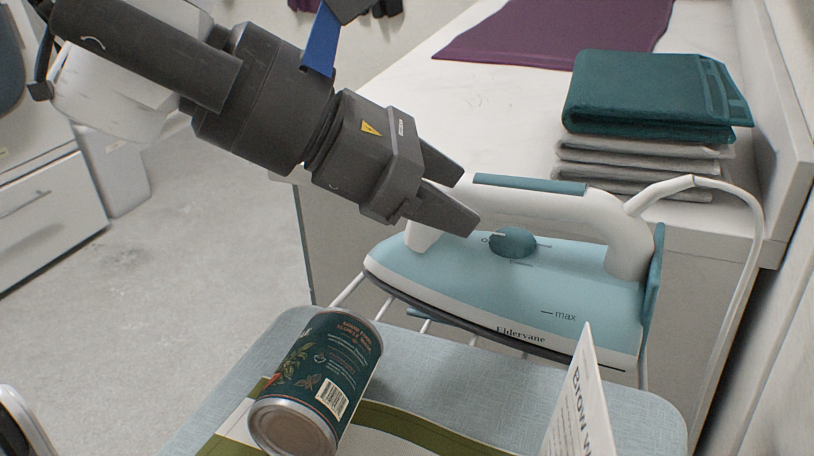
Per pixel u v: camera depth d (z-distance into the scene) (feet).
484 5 5.103
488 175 1.683
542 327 1.681
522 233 1.783
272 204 8.251
